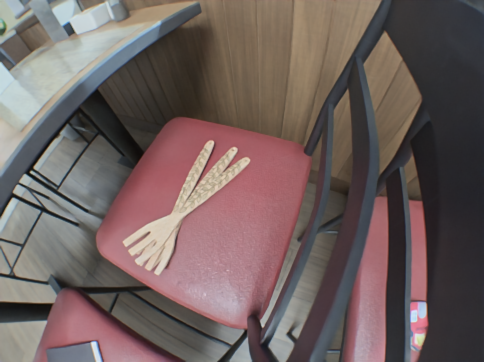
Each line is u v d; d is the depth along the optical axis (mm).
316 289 704
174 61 603
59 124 200
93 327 275
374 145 140
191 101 767
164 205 387
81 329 269
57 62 269
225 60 535
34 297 690
